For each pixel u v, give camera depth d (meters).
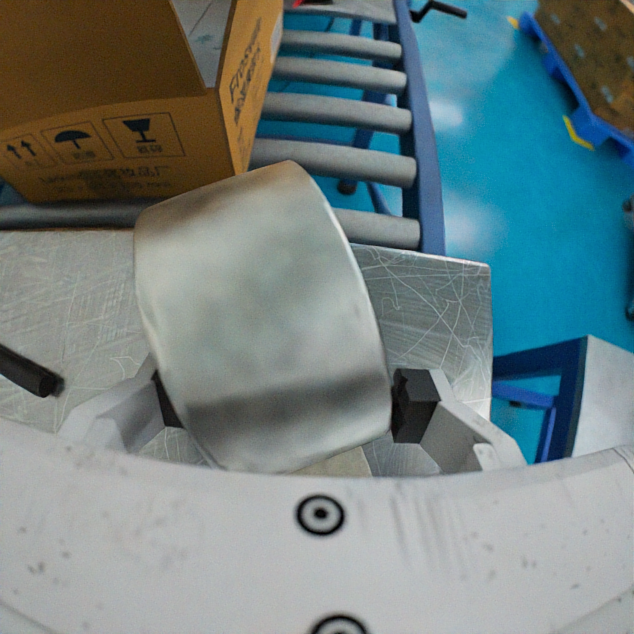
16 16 0.069
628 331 1.040
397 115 0.377
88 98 0.173
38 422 0.156
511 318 0.998
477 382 0.181
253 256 0.076
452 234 1.039
